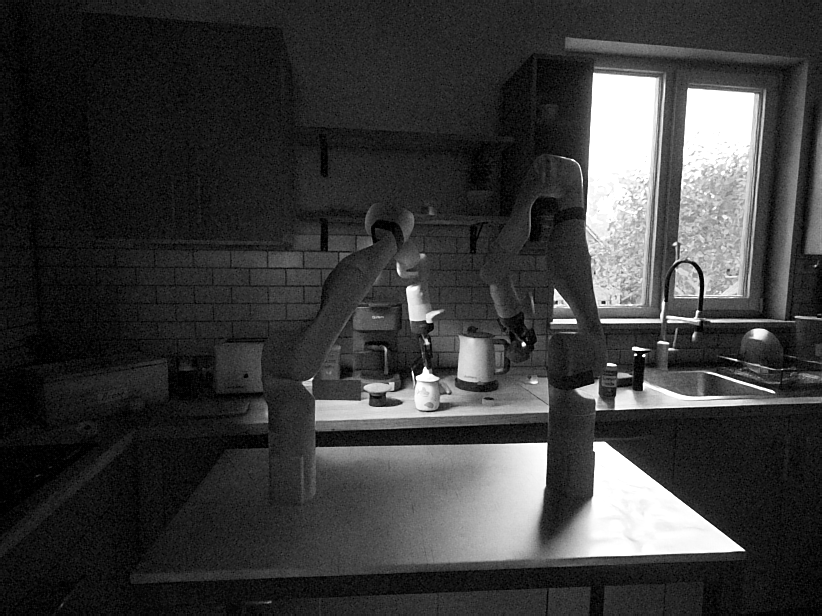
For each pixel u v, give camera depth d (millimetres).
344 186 1909
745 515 1634
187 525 794
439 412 1448
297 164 1874
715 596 759
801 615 1794
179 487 1340
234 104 1500
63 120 1735
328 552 725
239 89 1498
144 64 1450
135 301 1831
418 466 1035
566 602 1564
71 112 1737
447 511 849
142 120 1465
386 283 1969
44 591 917
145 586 672
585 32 1992
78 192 1767
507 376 1922
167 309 1851
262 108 1513
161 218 1502
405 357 2015
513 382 1826
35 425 1294
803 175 2213
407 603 1480
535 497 905
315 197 1897
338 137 1742
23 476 983
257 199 1539
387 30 1873
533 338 1367
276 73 1509
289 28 1819
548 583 724
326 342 878
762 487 1632
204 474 1346
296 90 1845
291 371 824
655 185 2268
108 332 1827
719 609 751
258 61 1498
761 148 2282
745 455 1609
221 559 705
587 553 732
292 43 1826
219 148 1506
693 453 1578
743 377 1976
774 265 2329
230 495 897
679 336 2196
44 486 949
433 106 1930
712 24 2072
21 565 851
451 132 1951
